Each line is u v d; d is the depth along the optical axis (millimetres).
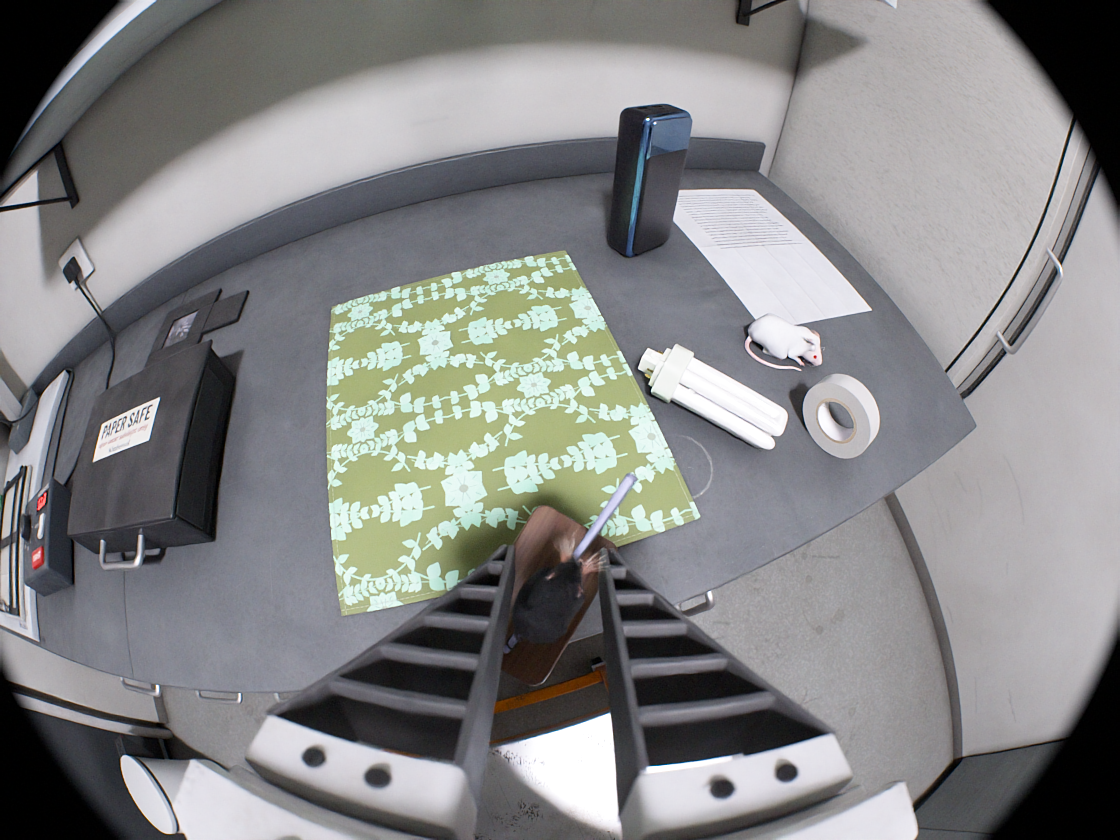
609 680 91
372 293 438
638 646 93
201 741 692
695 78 473
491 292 427
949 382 382
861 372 383
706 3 350
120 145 218
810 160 542
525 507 307
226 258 477
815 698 855
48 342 330
